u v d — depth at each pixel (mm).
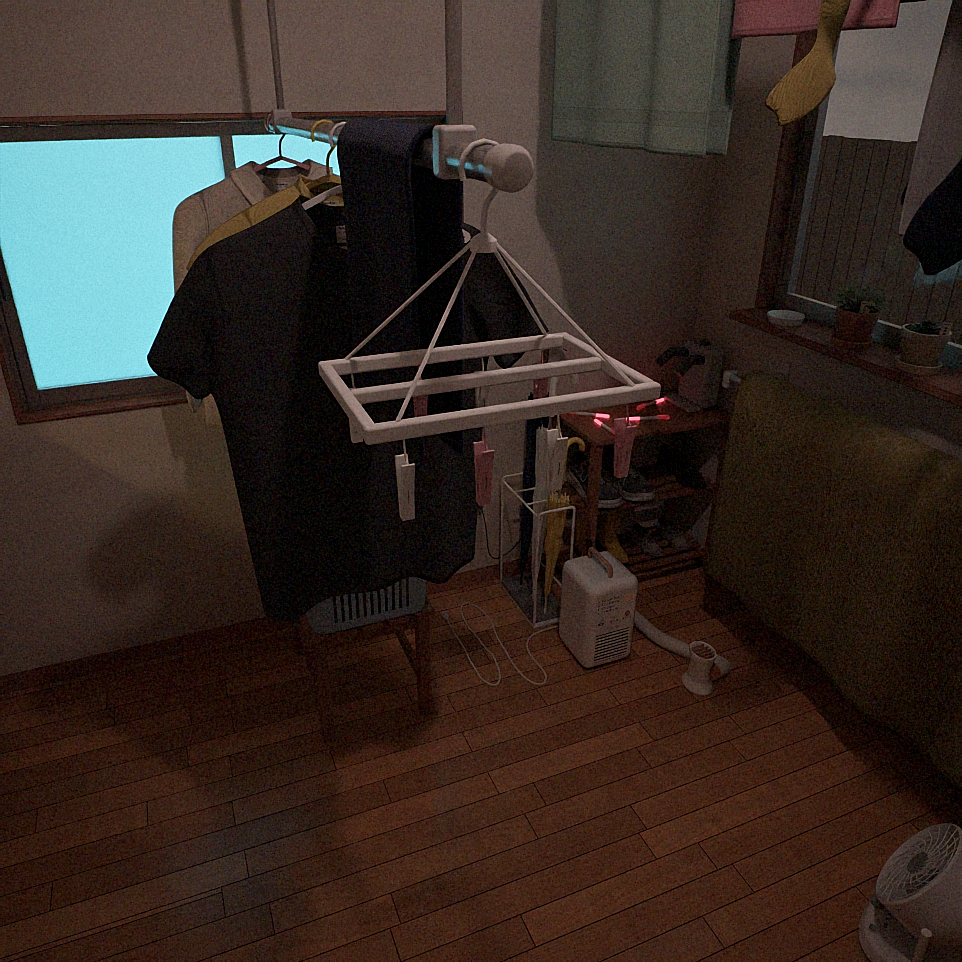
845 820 1788
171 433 2048
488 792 1865
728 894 1622
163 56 1691
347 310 1227
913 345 1730
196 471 2118
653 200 2315
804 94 932
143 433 2019
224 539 2235
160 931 1545
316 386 1266
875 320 1879
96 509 2054
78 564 2098
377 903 1604
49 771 1913
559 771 1924
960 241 769
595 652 2220
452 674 2247
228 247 1135
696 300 2531
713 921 1568
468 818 1797
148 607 2232
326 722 1974
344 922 1566
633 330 2484
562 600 2299
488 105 2010
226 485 2169
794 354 2179
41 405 1961
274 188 1742
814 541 1892
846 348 1916
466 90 1973
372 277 1041
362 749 1987
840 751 1979
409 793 1862
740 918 1573
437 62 1917
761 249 2228
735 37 1216
